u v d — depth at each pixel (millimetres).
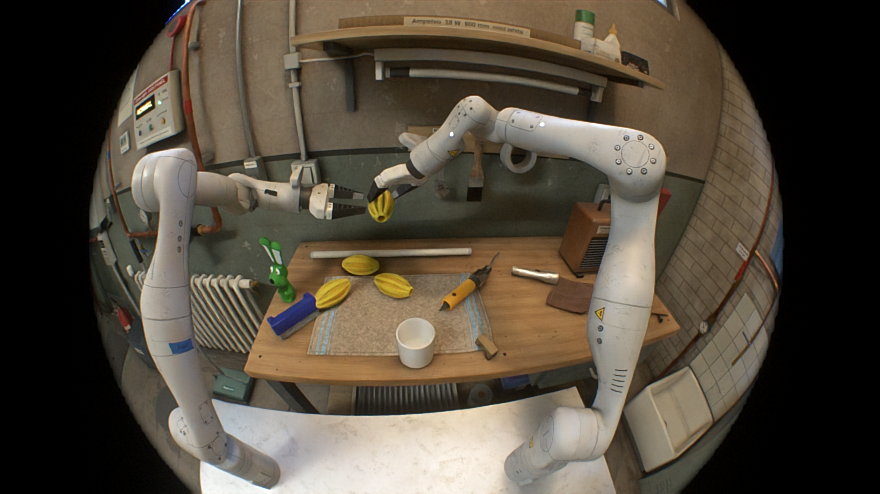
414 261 962
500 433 566
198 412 244
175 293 252
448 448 536
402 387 1164
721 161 869
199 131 708
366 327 709
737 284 765
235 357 1429
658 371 1342
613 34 584
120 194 726
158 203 239
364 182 925
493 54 549
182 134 694
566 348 666
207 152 762
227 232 972
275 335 659
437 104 792
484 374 614
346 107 766
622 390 285
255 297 1206
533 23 643
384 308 770
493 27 494
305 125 780
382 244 1040
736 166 758
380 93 754
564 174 970
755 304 628
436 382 615
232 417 513
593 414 316
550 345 677
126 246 908
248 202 566
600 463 460
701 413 815
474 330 717
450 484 460
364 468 480
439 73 585
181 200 262
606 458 991
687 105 779
